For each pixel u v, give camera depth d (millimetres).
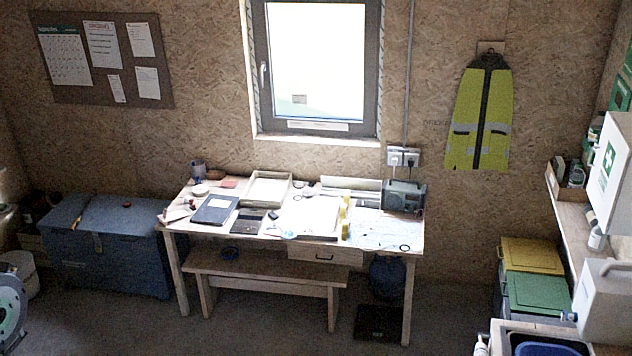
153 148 3754
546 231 3452
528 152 3202
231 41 3226
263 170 3659
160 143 3719
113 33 3341
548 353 2260
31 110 3802
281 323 3547
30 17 3404
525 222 3449
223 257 3431
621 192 2116
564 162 3077
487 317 3530
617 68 2664
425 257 3755
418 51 3027
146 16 3239
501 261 3393
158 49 3335
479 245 3612
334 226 3178
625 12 2614
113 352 3387
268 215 3297
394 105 3223
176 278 3459
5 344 3343
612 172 2178
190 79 3415
